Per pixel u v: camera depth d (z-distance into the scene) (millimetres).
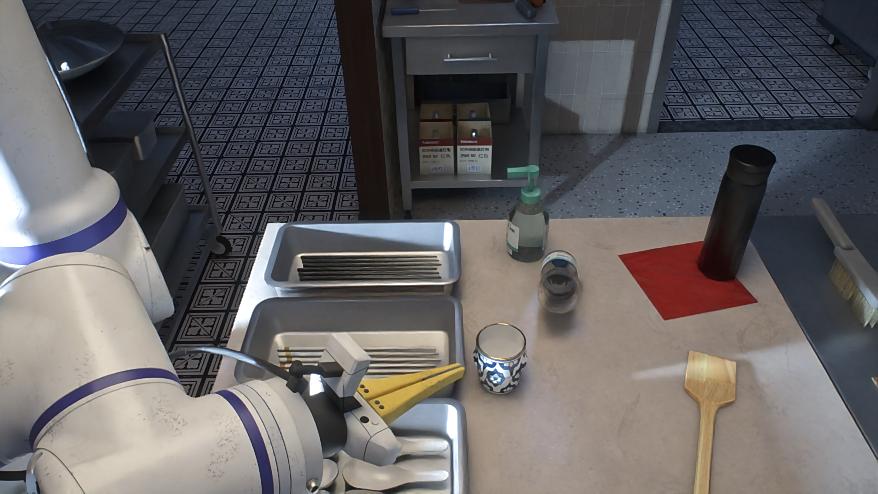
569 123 3300
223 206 2917
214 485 421
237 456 435
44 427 421
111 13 4832
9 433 434
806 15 4515
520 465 882
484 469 878
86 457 396
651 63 3101
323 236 1210
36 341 442
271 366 513
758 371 996
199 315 2393
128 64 1968
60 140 736
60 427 417
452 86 3080
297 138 3366
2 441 434
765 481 856
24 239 738
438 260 1201
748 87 3700
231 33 4483
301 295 1102
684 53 4073
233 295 2471
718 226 1092
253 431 448
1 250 752
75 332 449
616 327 1073
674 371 1000
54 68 792
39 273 472
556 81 3159
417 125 3035
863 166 3056
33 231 738
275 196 2968
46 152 724
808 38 4211
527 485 859
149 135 2195
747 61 3964
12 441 438
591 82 3162
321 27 4533
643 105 3237
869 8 3619
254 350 987
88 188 780
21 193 728
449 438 910
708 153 3172
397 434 915
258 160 3209
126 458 403
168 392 453
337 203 2916
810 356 1017
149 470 403
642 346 1040
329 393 522
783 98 3590
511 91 3192
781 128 3341
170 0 5023
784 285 1141
